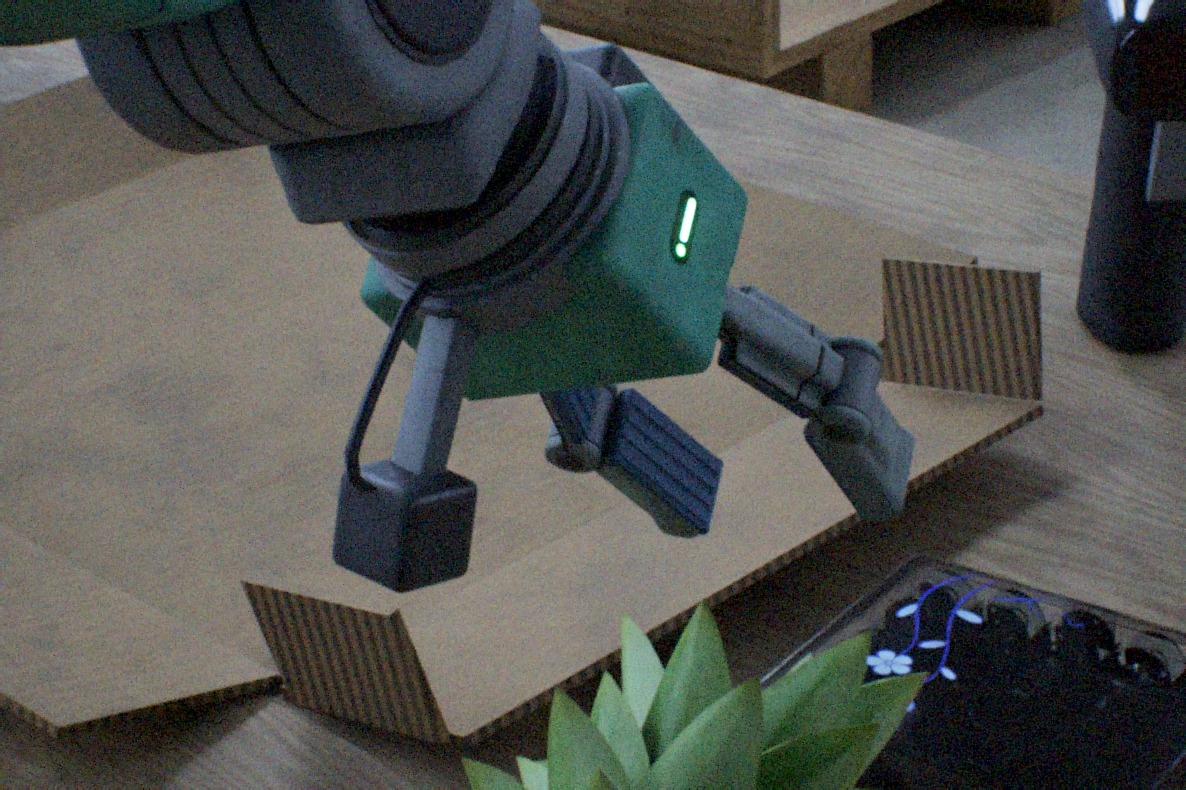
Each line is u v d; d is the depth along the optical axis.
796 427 1.084
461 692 0.916
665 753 0.732
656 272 0.699
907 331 1.102
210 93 0.639
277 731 0.930
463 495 0.692
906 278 1.099
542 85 0.684
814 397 0.750
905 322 1.102
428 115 0.637
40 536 1.037
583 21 3.505
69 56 1.473
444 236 0.678
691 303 0.710
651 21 3.429
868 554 1.014
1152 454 1.070
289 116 0.639
